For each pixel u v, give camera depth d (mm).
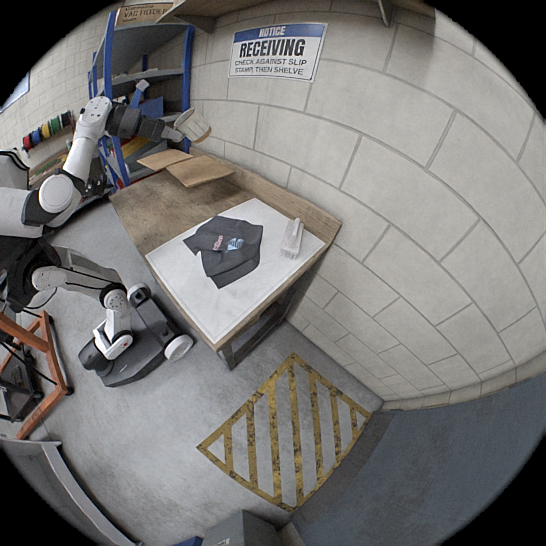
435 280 460
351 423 952
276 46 290
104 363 729
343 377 1148
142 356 881
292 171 620
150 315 1014
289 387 1075
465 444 228
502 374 289
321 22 159
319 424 944
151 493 465
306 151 532
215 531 341
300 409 997
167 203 687
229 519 449
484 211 245
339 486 567
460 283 390
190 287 483
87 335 973
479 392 368
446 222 352
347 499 434
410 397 825
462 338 444
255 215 702
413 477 305
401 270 543
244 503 564
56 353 787
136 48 318
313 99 390
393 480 370
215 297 478
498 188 181
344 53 225
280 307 1133
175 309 1261
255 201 762
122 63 466
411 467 364
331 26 161
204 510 480
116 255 1435
